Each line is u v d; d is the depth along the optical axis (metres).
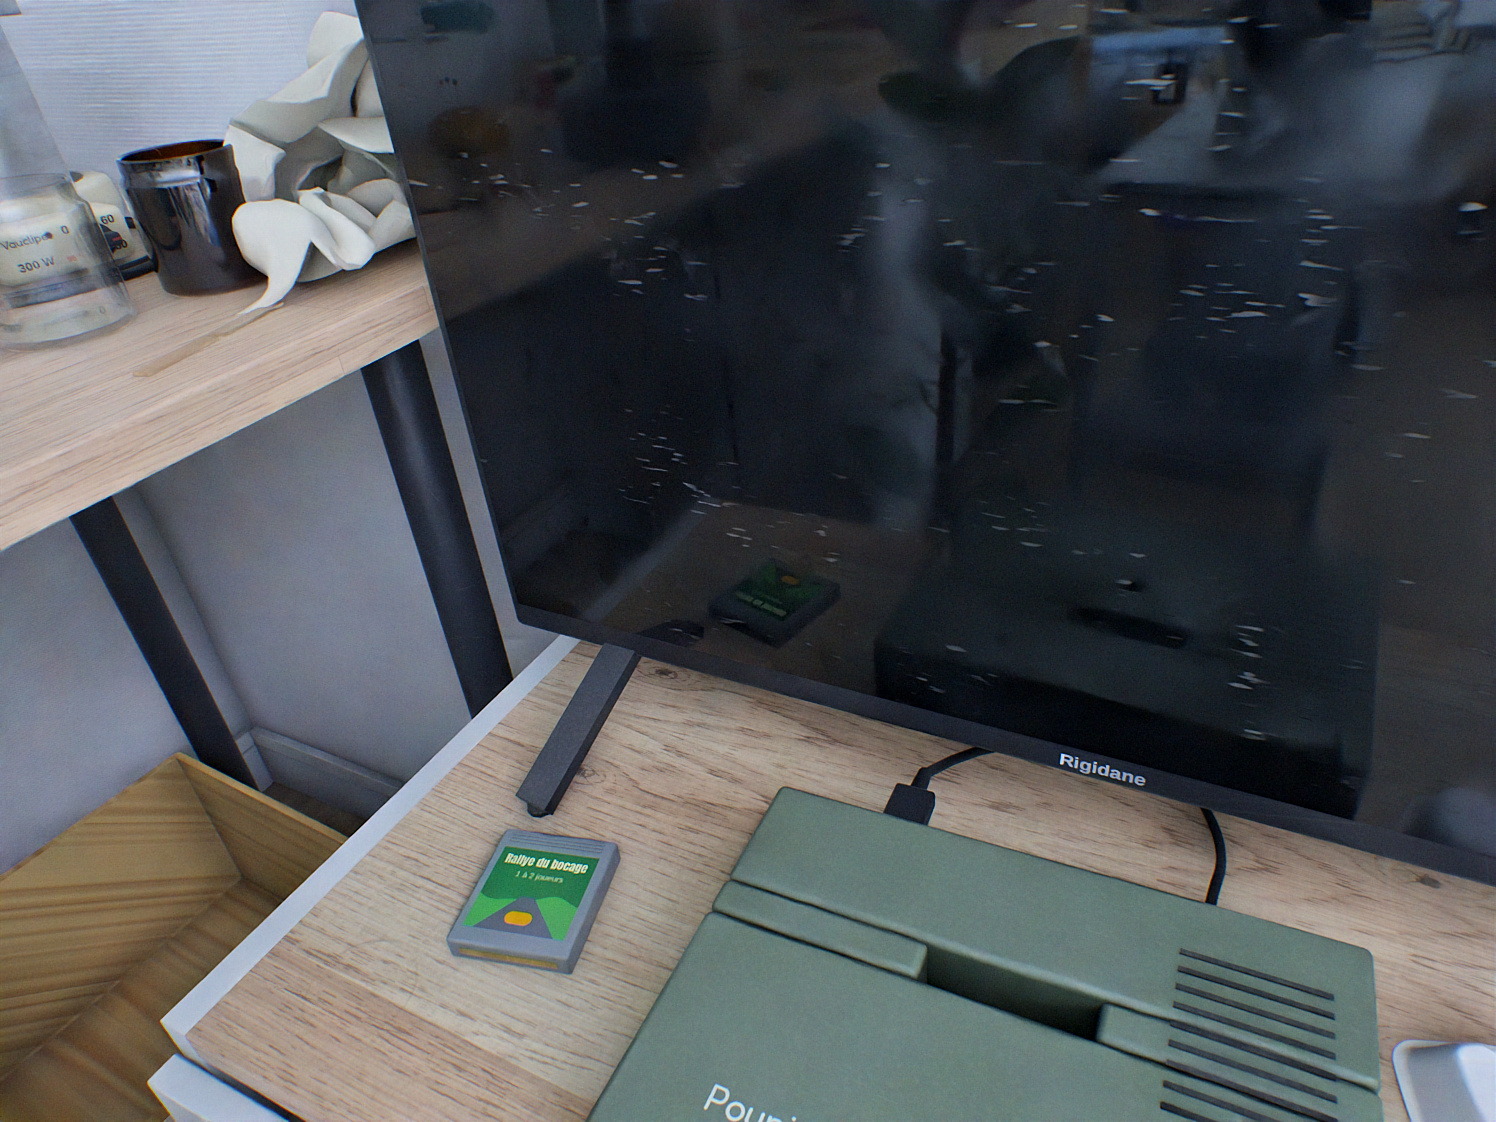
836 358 0.424
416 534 0.692
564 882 0.505
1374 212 0.308
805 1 0.353
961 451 0.420
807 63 0.364
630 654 0.590
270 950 0.500
